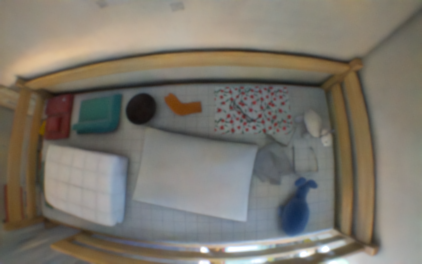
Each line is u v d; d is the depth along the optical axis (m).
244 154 0.750
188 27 0.566
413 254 0.304
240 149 0.760
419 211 0.335
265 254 0.676
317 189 0.804
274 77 0.949
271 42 0.645
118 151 0.843
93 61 0.698
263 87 0.905
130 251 0.669
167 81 0.992
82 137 0.857
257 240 0.762
